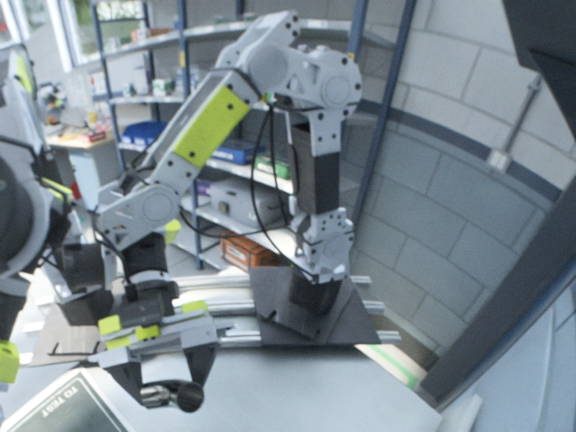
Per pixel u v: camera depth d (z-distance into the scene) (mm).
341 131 739
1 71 119
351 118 749
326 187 306
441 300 1265
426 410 467
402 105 736
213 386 485
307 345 499
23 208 110
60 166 2264
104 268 317
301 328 497
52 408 465
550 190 553
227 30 612
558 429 170
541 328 311
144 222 277
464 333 1158
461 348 1217
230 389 482
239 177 1477
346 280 582
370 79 725
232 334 510
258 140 272
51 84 1935
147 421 455
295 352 519
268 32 138
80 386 485
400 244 1243
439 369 1399
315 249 400
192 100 214
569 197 468
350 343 498
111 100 1262
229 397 475
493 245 883
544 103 379
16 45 125
